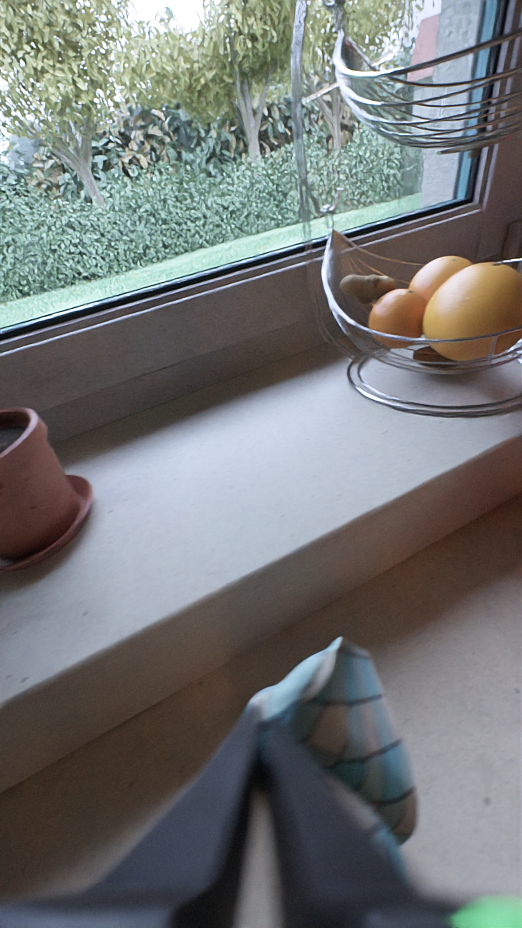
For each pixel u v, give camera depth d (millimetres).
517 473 355
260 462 339
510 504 386
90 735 275
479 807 217
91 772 266
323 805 60
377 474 297
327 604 335
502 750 235
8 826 250
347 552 288
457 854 204
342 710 119
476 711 253
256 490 309
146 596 245
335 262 389
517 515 374
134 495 334
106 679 238
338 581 314
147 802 247
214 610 248
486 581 325
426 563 350
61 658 221
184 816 57
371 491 283
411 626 306
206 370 477
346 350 467
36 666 219
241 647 304
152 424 436
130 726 285
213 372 484
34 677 214
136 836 234
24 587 270
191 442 388
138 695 271
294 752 75
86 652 221
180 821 56
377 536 295
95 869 226
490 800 219
